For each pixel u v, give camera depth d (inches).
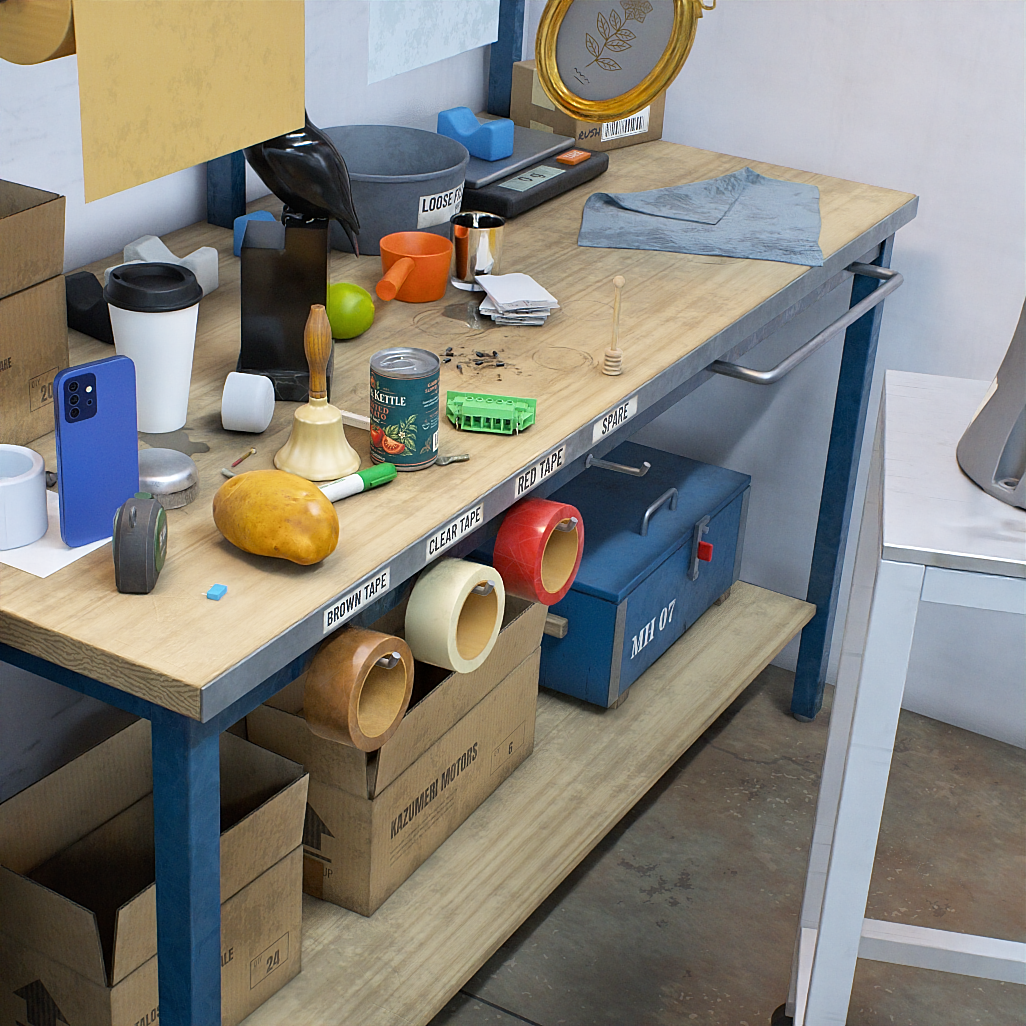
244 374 75.21
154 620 62.64
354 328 83.89
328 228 76.52
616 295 81.67
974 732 124.23
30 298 71.55
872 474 81.90
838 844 72.75
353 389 80.16
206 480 71.86
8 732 96.37
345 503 70.86
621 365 84.19
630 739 105.50
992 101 108.81
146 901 74.67
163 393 74.26
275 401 78.61
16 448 67.42
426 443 73.22
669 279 94.30
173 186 95.72
